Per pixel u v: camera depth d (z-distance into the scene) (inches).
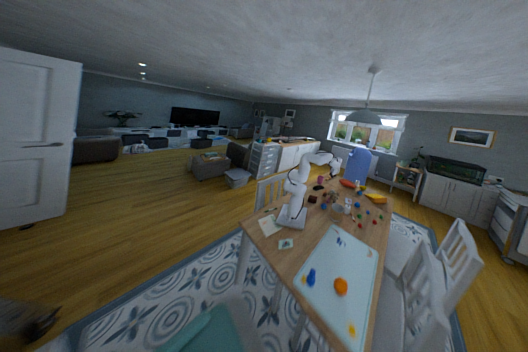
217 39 38.29
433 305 18.34
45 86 43.24
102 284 33.63
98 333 26.75
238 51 44.58
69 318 28.08
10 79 39.31
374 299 21.13
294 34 31.33
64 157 47.94
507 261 53.63
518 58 29.77
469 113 89.57
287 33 31.29
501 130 81.03
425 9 20.71
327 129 156.11
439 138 97.38
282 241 28.58
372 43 31.01
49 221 47.46
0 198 41.58
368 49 33.69
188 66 71.25
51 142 45.65
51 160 46.29
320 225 34.43
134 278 35.47
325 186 54.76
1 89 38.73
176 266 39.14
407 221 70.76
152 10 29.14
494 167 81.35
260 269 41.02
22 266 35.07
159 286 34.53
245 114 258.68
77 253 39.29
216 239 48.55
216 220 56.58
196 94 194.33
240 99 244.89
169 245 44.58
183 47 47.00
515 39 24.43
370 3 20.87
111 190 66.25
